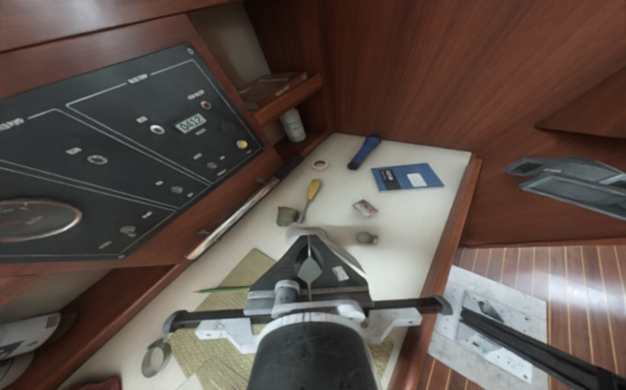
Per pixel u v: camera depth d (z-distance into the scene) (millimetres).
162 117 178
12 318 274
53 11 108
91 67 130
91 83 132
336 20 285
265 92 307
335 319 71
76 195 157
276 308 79
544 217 474
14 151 121
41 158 132
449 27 233
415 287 246
